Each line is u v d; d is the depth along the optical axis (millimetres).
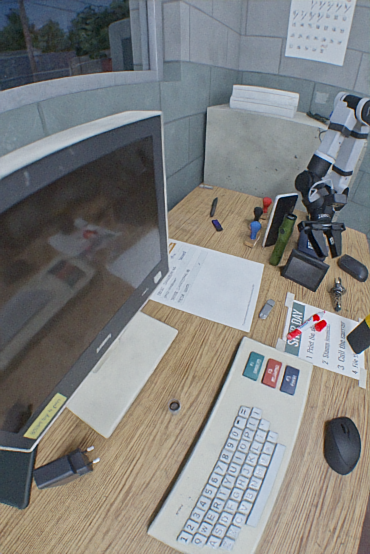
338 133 438
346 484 231
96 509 231
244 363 380
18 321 177
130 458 291
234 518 208
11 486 230
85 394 349
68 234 201
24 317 182
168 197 868
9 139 293
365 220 1162
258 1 675
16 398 193
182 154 834
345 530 182
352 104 387
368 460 248
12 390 187
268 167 867
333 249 511
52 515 216
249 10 726
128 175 245
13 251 154
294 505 225
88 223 219
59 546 185
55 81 359
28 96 329
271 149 809
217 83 845
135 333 435
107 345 340
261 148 827
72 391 289
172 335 432
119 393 353
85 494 246
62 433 310
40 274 186
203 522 207
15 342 179
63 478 208
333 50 687
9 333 171
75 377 286
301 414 308
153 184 297
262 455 267
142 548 195
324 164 492
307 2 586
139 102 519
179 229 691
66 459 223
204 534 196
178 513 220
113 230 260
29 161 137
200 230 686
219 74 825
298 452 282
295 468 265
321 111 926
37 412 230
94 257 246
